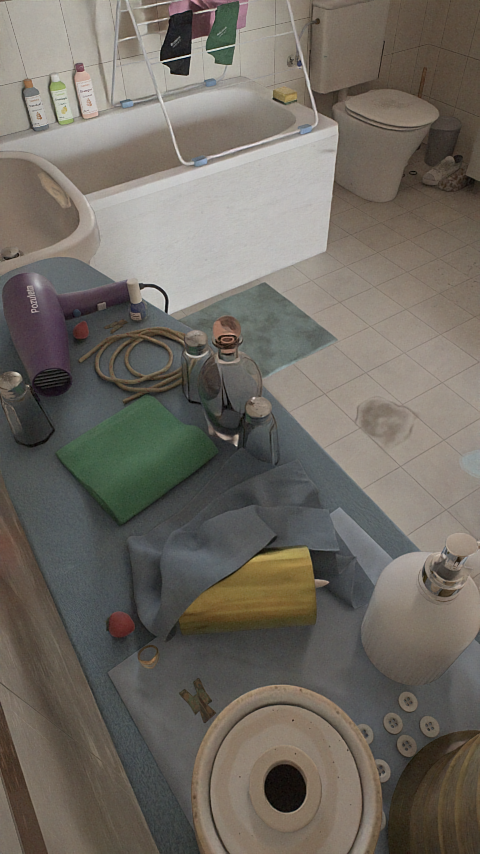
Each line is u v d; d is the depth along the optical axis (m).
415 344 2.160
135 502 0.613
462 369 2.059
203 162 1.963
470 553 0.370
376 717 0.477
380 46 2.749
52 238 1.412
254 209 2.225
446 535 1.606
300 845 0.298
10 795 0.344
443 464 1.774
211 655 0.516
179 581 0.485
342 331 2.227
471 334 2.188
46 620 0.880
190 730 0.475
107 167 2.449
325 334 2.201
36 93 2.137
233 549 0.509
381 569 0.567
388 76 3.060
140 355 0.799
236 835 0.302
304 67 2.075
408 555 0.457
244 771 0.321
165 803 0.442
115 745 0.472
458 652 0.427
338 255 2.592
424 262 2.530
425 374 2.048
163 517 0.618
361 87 3.009
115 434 0.692
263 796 0.307
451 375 2.040
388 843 0.417
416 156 3.258
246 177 2.104
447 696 0.486
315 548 0.549
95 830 0.517
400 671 0.470
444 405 1.943
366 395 1.987
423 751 0.451
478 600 0.430
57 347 0.726
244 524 0.536
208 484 0.643
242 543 0.515
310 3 2.552
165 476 0.630
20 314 0.751
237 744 0.330
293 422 0.704
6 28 1.998
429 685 0.492
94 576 0.573
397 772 0.450
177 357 0.794
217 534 0.527
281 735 0.332
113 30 2.187
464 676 0.496
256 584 0.484
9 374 0.633
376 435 1.862
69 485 0.651
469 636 0.420
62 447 0.686
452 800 0.333
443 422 1.891
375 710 0.481
